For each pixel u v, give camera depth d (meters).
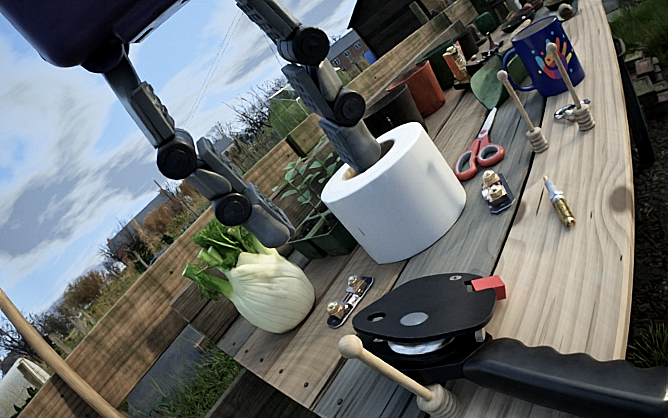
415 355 0.206
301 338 0.402
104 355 0.502
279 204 0.683
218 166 0.105
